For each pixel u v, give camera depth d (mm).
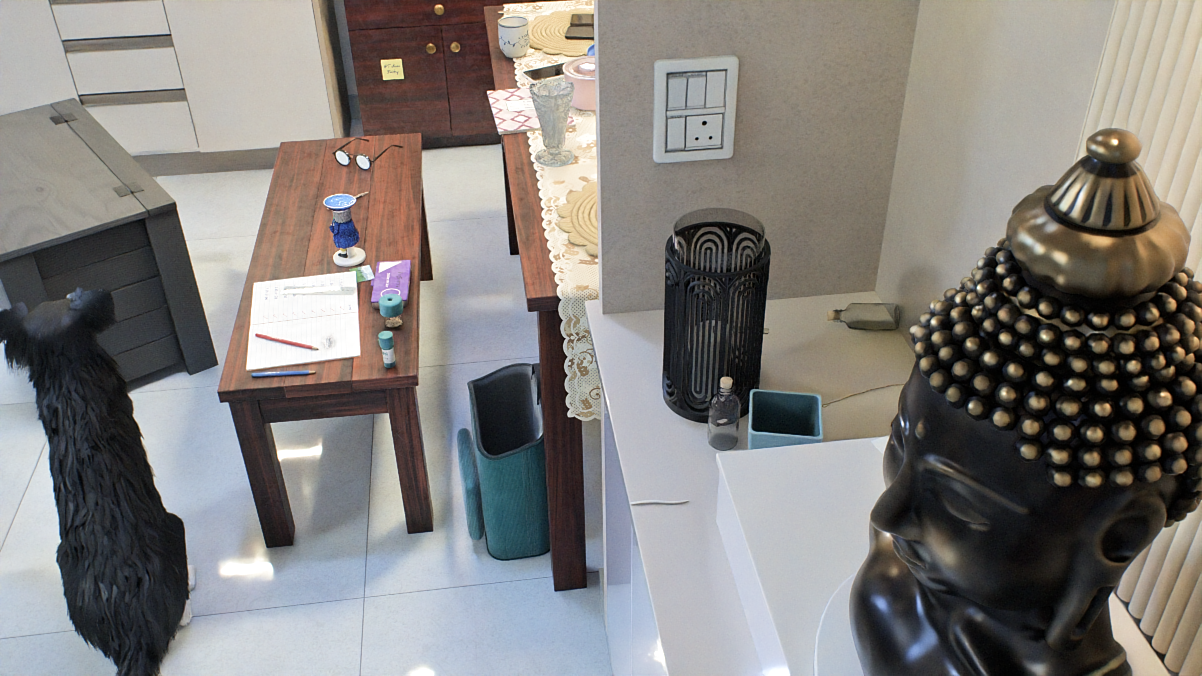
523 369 2479
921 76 1483
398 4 3741
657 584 1247
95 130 3077
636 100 1494
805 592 1097
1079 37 1099
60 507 2166
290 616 2311
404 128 3996
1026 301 665
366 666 2204
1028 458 657
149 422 2835
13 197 2762
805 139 1561
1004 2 1242
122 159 2928
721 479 1271
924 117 1484
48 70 3640
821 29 1471
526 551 2420
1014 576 715
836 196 1621
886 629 909
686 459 1417
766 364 1578
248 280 2531
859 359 1585
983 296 693
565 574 2325
